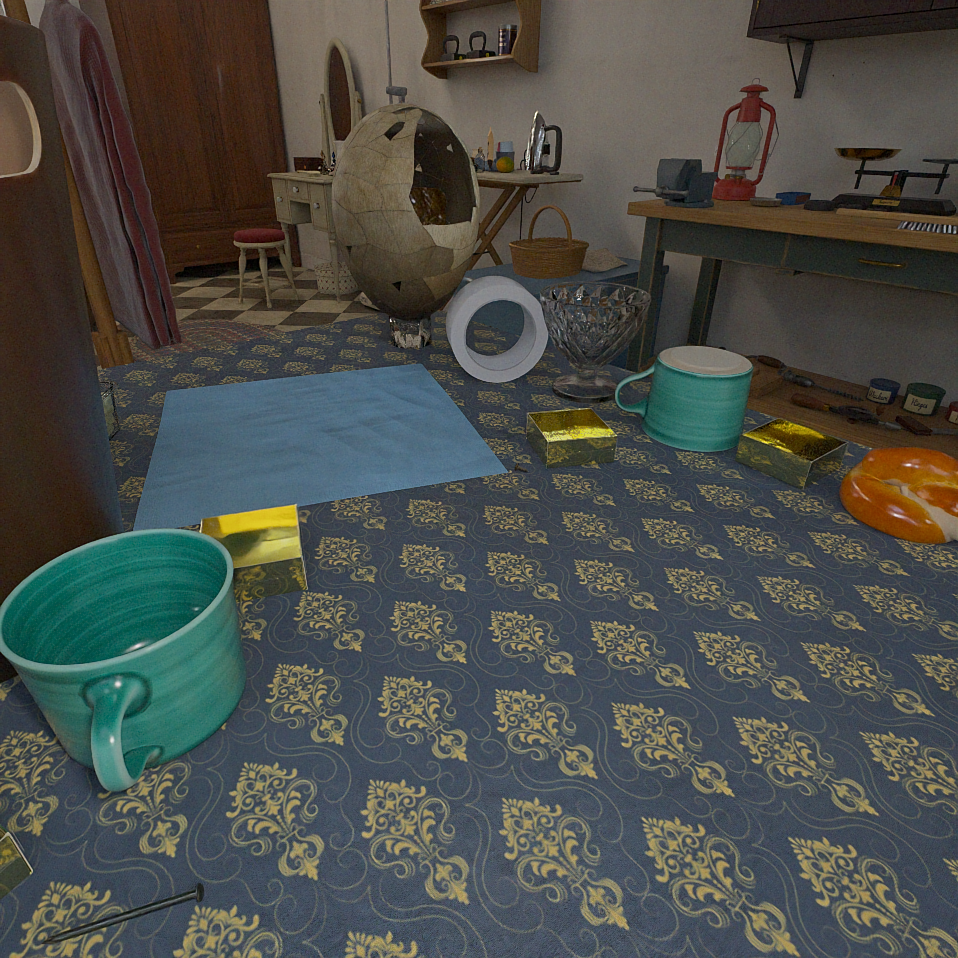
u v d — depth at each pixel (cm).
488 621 35.2
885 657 33.1
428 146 75.3
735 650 33.4
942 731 29.0
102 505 33.9
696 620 35.4
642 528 43.6
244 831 24.6
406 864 23.6
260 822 24.9
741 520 44.6
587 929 21.7
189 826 24.8
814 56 201.1
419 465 51.3
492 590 37.6
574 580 38.5
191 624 24.6
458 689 30.9
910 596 37.4
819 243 172.8
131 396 64.1
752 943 21.4
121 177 123.6
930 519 41.5
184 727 26.4
